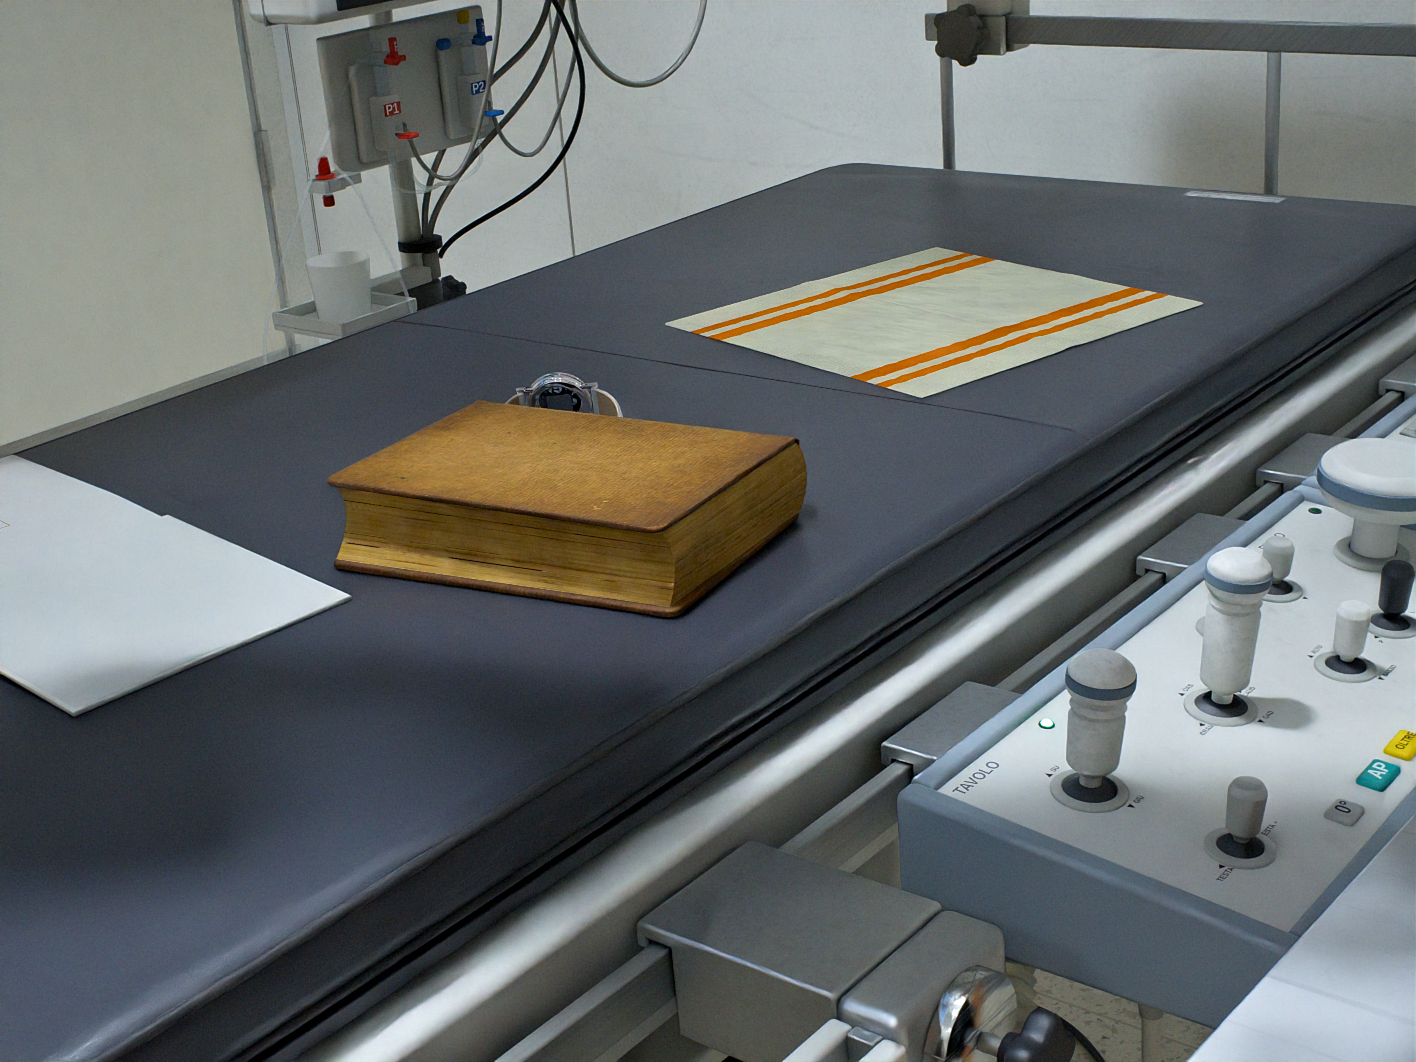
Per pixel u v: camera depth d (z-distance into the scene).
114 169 3.411
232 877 0.769
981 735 0.960
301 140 3.711
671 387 1.303
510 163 3.404
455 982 0.793
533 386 1.207
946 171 1.865
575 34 2.024
